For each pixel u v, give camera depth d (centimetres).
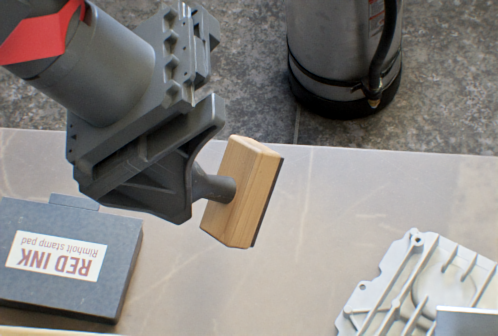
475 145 203.0
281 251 95.5
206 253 95.9
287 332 92.2
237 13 219.6
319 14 183.8
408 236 94.5
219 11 220.0
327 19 184.1
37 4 66.7
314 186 98.1
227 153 84.2
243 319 92.9
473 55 211.8
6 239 95.6
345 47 189.4
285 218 96.9
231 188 82.7
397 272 91.9
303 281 94.1
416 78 210.3
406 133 205.1
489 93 207.8
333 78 196.7
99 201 75.0
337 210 96.9
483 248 94.5
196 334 92.6
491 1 217.1
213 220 84.2
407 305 90.2
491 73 209.7
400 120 206.4
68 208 96.6
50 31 67.0
